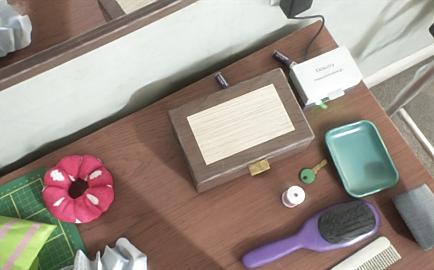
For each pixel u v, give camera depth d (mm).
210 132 767
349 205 799
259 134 766
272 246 780
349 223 787
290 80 856
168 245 797
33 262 784
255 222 809
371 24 1189
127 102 868
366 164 834
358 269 788
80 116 824
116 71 747
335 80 816
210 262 789
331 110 869
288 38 912
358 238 786
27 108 716
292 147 771
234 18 790
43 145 854
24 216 809
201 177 745
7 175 832
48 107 743
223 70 892
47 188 791
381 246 795
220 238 801
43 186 824
